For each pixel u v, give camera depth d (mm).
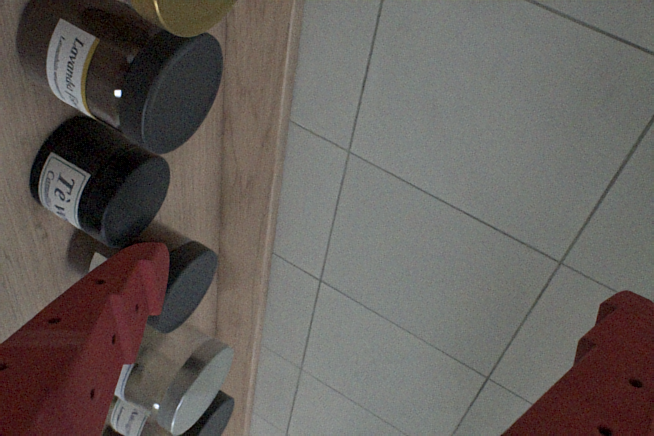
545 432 87
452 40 540
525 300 673
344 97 631
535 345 705
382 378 888
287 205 769
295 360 973
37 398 93
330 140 673
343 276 797
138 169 487
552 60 510
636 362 98
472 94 561
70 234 572
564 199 579
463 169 612
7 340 103
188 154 676
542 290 654
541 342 698
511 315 696
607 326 104
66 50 413
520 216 613
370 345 856
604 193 556
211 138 701
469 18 522
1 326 553
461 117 580
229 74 657
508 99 547
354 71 607
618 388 94
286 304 896
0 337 560
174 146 451
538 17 496
